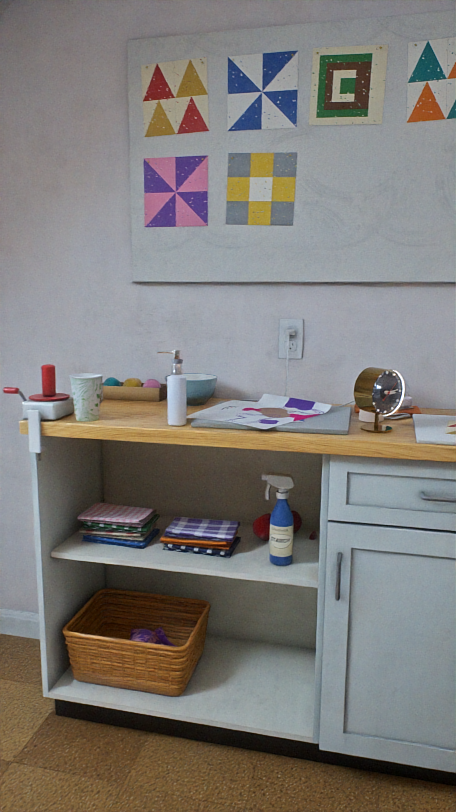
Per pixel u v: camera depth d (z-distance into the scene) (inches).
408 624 55.53
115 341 75.85
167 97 68.24
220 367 73.27
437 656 55.40
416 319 67.16
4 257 77.43
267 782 60.66
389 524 54.18
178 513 76.65
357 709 58.12
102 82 70.78
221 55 66.22
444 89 61.71
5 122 74.36
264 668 71.44
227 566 62.75
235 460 73.70
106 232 73.73
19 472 82.27
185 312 73.13
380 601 55.78
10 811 57.06
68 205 74.28
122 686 67.38
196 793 59.27
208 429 56.53
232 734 65.14
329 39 63.46
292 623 75.57
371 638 56.58
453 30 60.70
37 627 85.25
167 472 76.05
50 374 60.89
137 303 74.34
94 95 71.26
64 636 67.58
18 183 75.30
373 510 54.30
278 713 63.78
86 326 76.41
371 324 68.36
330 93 64.26
